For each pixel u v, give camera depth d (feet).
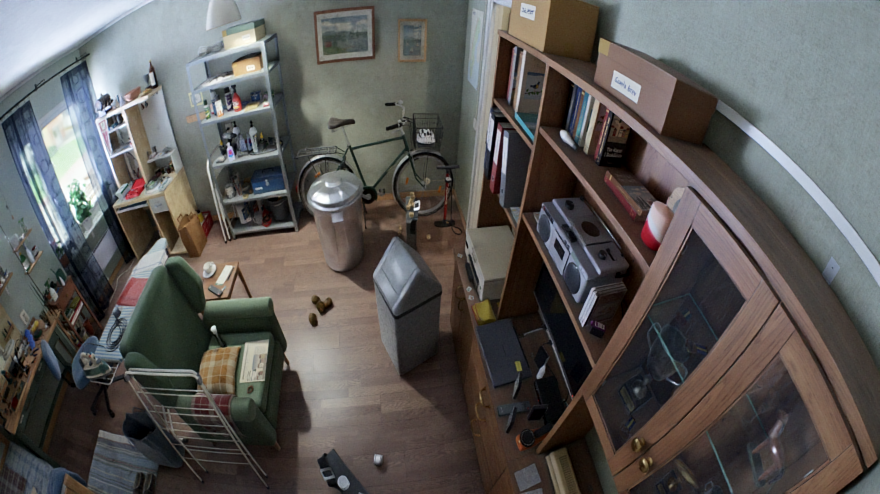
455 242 10.933
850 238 0.708
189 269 5.164
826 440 0.502
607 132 2.815
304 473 5.651
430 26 8.928
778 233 1.187
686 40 2.007
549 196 4.285
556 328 4.512
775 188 1.368
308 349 7.736
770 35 1.125
